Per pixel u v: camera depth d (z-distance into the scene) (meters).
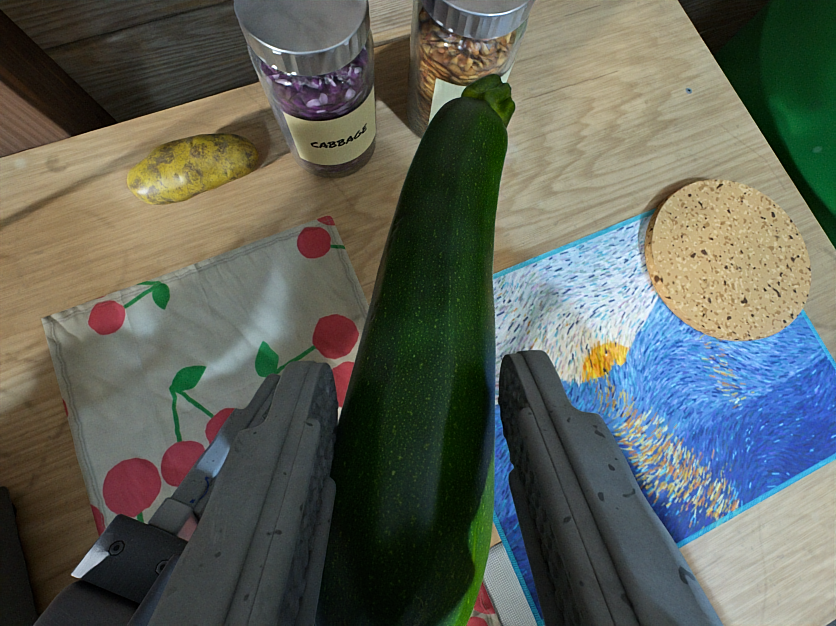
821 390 0.323
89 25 0.328
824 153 0.396
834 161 0.393
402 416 0.099
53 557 0.259
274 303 0.303
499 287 0.320
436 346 0.106
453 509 0.092
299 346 0.298
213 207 0.316
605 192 0.347
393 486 0.092
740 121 0.374
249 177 0.324
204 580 0.056
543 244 0.332
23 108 0.284
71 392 0.280
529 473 0.084
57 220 0.304
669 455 0.303
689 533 0.292
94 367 0.284
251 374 0.291
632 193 0.349
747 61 0.467
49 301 0.292
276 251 0.312
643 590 0.052
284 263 0.310
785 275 0.331
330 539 0.093
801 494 0.306
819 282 0.345
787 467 0.308
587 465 0.069
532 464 0.074
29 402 0.277
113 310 0.293
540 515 0.077
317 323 0.303
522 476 0.090
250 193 0.321
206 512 0.065
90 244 0.303
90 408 0.278
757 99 0.444
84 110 0.359
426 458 0.094
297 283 0.308
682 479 0.300
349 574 0.088
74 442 0.273
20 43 0.301
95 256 0.301
